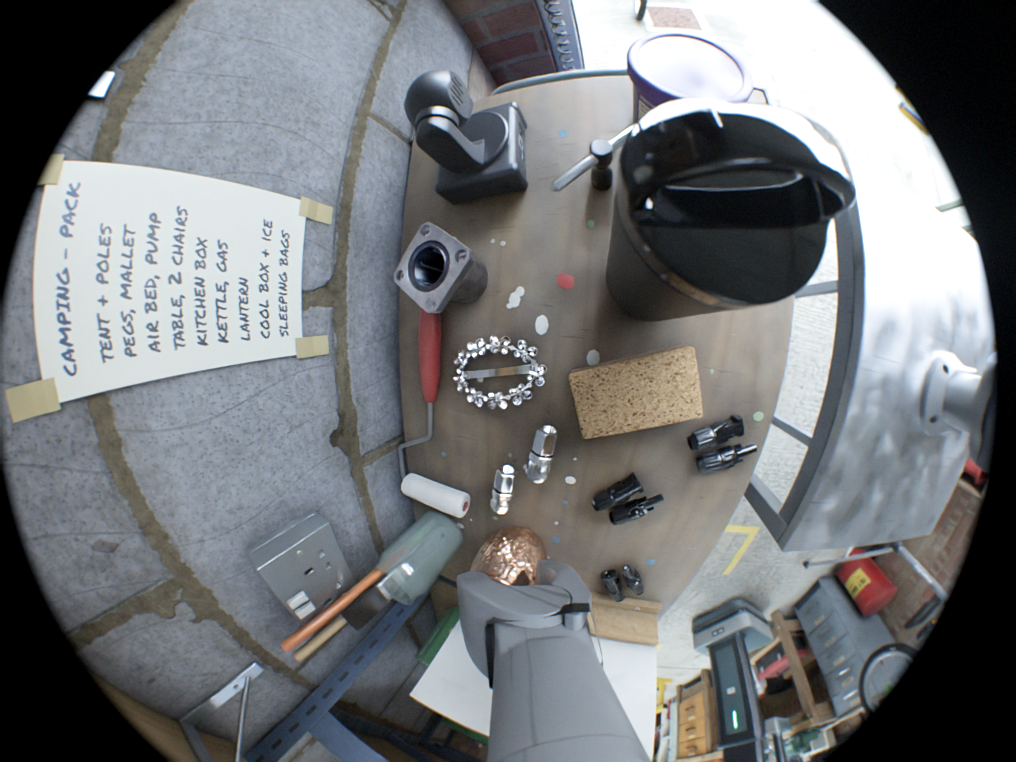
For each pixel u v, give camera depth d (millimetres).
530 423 258
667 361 169
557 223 203
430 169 239
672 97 79
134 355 62
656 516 220
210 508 113
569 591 134
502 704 58
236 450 140
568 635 98
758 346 152
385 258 269
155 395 79
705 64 56
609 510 241
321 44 80
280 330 169
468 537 339
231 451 136
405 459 362
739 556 863
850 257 85
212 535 109
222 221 99
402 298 292
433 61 207
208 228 91
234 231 110
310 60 85
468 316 261
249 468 150
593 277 203
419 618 421
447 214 244
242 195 105
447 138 129
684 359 162
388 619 304
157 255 63
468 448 298
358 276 239
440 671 178
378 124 190
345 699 191
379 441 307
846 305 103
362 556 279
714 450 185
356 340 255
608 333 209
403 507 364
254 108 76
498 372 252
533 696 56
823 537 119
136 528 52
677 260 53
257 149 98
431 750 350
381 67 150
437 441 317
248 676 83
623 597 237
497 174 177
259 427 160
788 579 701
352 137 171
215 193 85
